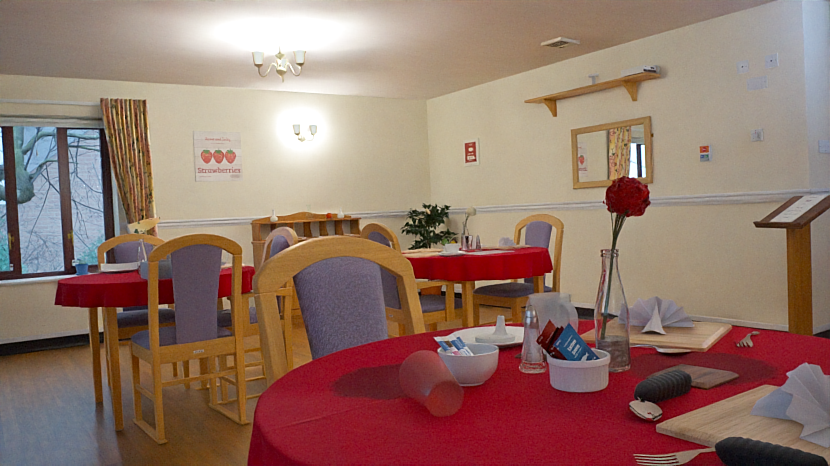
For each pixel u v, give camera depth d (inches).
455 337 43.59
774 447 24.79
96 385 151.50
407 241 304.55
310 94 277.38
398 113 301.69
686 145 199.56
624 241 220.92
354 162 289.12
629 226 218.88
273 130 268.33
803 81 169.85
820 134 173.95
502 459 28.45
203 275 125.59
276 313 58.49
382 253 67.45
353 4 163.80
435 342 54.91
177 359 124.57
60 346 224.85
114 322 129.98
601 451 28.77
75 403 152.48
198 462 111.70
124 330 154.33
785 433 28.28
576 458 28.12
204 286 126.16
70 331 226.68
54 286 224.17
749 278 185.39
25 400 156.71
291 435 32.84
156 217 243.02
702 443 28.86
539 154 251.44
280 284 59.50
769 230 179.84
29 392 164.42
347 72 241.77
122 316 157.21
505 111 265.76
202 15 166.13
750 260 184.86
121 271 151.68
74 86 227.40
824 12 175.72
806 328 148.95
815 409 28.20
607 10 178.20
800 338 49.11
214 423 133.29
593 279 232.99
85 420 138.59
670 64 202.37
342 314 62.08
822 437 27.26
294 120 273.41
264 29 181.52
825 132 175.56
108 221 242.78
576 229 238.24
